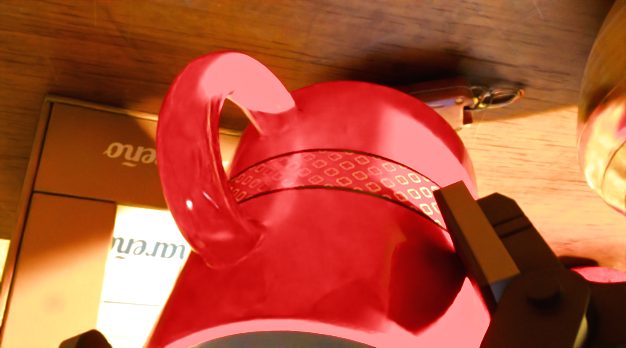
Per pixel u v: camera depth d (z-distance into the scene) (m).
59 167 0.237
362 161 0.148
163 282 0.238
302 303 0.110
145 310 0.230
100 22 0.221
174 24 0.224
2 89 0.249
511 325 0.086
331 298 0.111
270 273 0.117
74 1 0.213
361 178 0.142
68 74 0.244
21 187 0.313
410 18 0.226
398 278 0.119
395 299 0.114
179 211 0.116
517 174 0.325
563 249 0.409
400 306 0.114
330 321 0.107
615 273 0.406
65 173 0.237
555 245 0.403
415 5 0.221
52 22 0.220
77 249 0.224
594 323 0.085
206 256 0.120
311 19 0.224
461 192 0.122
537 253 0.104
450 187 0.125
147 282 0.235
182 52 0.236
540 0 0.222
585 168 0.211
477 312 0.130
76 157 0.242
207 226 0.116
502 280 0.096
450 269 0.131
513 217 0.115
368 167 0.146
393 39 0.235
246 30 0.228
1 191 0.315
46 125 0.244
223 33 0.228
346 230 0.126
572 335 0.080
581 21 0.232
